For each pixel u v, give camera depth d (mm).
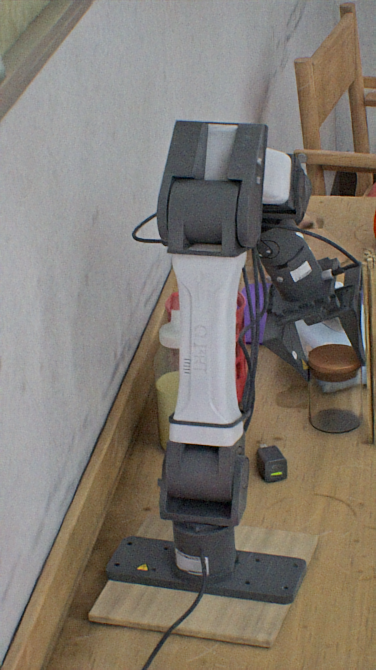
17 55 1476
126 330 2083
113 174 1985
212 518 1724
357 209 2638
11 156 1570
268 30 3227
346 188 4649
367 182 3306
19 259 1609
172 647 1688
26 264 1633
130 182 2077
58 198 1743
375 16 4424
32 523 1685
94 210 1899
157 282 2261
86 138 1850
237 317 2059
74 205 1809
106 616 1723
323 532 1856
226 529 1732
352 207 2646
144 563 1785
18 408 1623
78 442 1861
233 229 1649
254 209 1671
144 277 2177
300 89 2903
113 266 2001
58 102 1729
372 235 2548
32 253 1653
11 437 1602
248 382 1840
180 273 1676
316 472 1966
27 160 1624
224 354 1690
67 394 1807
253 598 1733
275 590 1731
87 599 1767
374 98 3219
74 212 1810
